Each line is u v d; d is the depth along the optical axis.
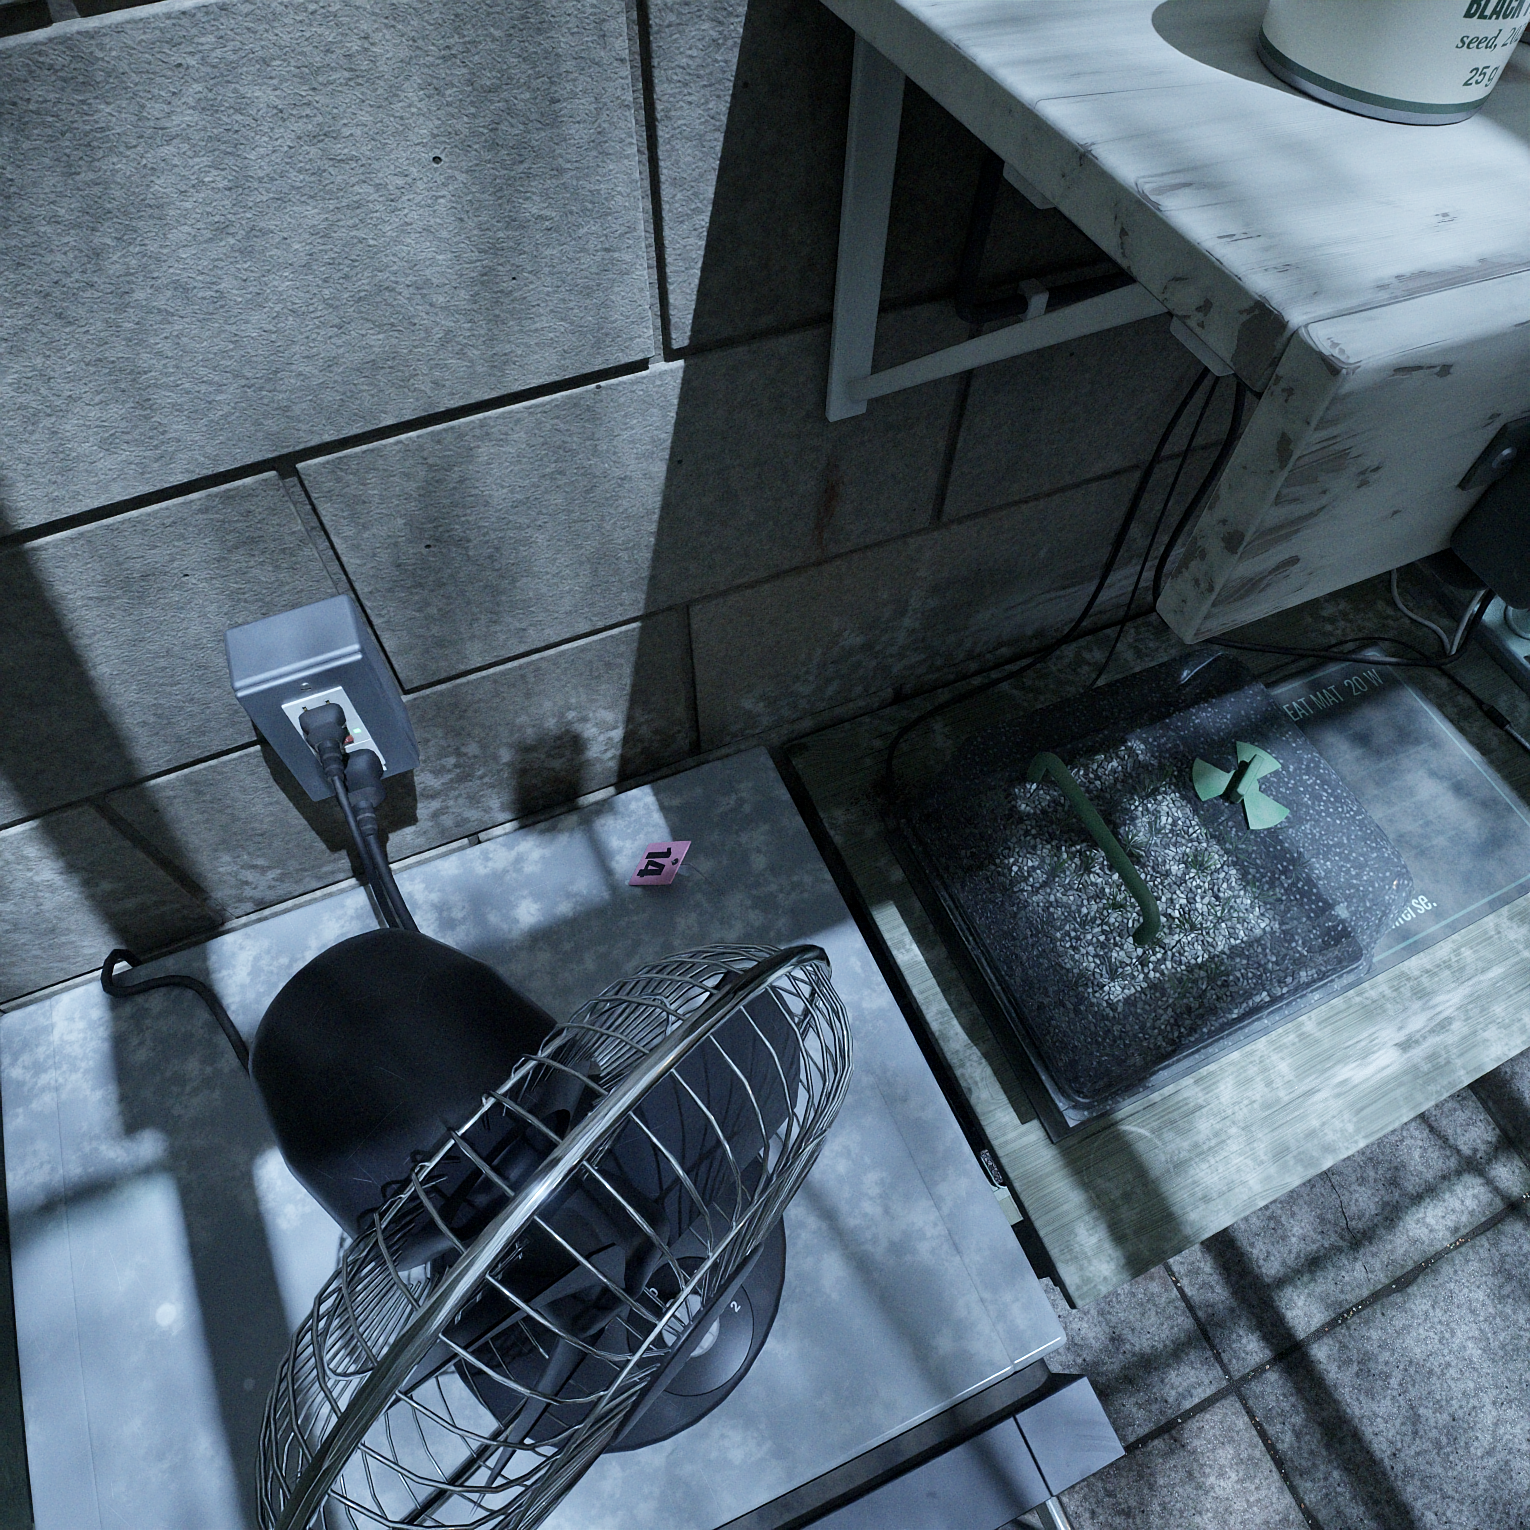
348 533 0.520
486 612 0.610
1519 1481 1.215
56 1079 0.619
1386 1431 1.251
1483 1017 0.743
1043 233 0.546
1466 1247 1.375
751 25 0.395
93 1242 0.568
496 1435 0.389
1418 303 0.220
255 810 0.669
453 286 0.433
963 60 0.287
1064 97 0.269
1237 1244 1.379
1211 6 0.311
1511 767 0.868
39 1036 0.633
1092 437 0.717
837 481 0.646
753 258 0.486
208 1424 0.521
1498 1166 1.436
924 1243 0.583
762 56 0.407
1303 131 0.264
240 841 0.689
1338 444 0.230
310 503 0.501
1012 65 0.279
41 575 0.460
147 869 0.668
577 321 0.473
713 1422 0.531
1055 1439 0.532
